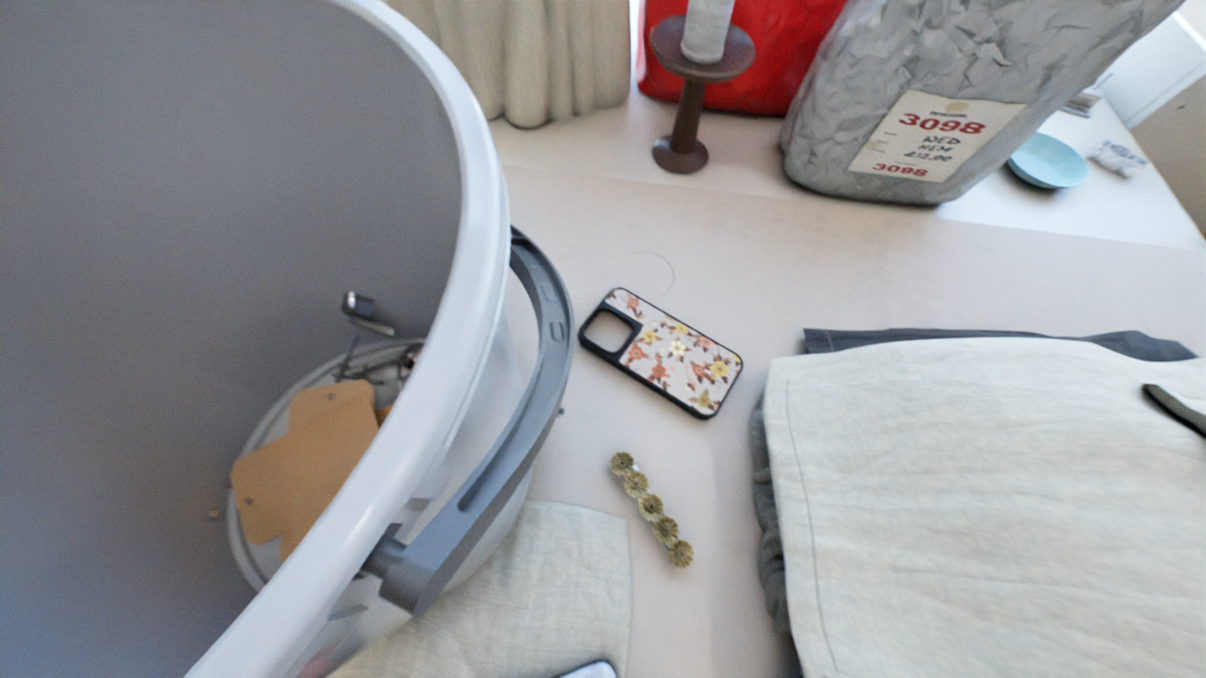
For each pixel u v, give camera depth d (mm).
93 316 191
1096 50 324
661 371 328
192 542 229
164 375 225
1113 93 637
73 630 162
